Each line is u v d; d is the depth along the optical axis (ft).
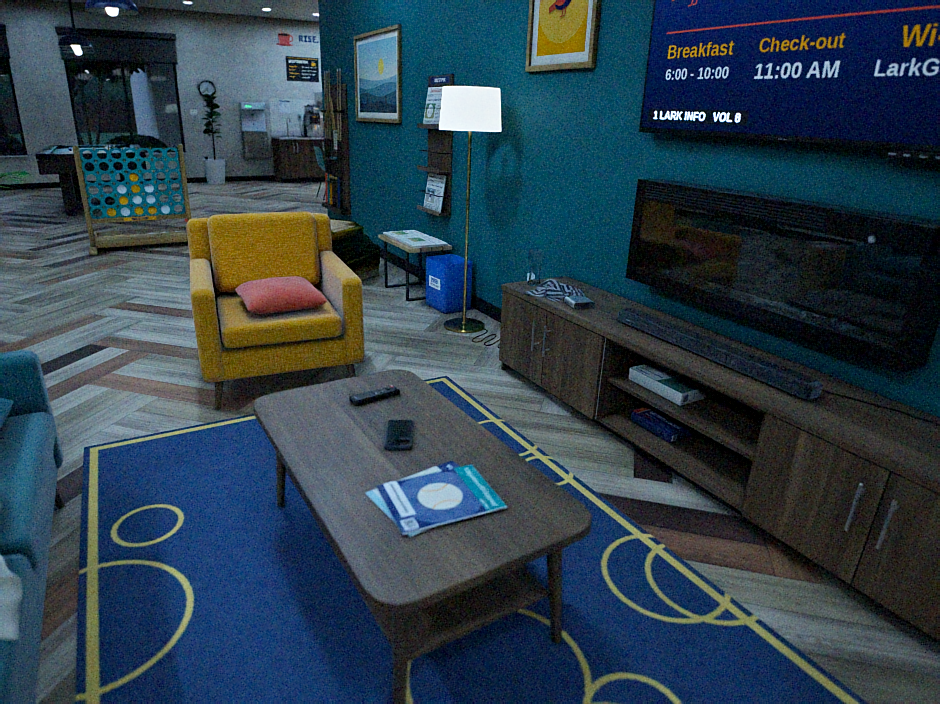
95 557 6.103
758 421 7.561
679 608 5.744
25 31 31.154
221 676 4.868
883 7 5.832
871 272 6.551
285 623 5.423
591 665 5.107
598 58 9.726
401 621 4.231
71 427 8.608
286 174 38.620
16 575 3.840
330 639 5.276
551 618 5.228
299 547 6.395
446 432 6.056
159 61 34.620
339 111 20.025
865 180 6.505
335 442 5.798
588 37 9.791
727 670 5.080
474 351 11.970
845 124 6.361
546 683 4.928
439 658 5.131
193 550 6.278
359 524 4.652
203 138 37.338
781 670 5.084
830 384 6.874
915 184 6.079
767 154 7.468
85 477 7.428
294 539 6.513
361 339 9.721
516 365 10.560
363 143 19.249
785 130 6.962
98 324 12.740
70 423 8.716
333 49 20.319
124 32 33.142
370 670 4.991
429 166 15.419
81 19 32.211
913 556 5.247
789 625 5.582
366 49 17.778
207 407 9.356
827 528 5.945
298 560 6.207
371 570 4.183
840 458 5.722
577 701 4.776
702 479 7.444
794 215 6.819
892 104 5.925
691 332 7.795
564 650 5.249
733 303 7.741
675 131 8.349
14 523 4.517
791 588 6.044
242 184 37.583
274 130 39.261
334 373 10.744
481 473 5.380
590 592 5.919
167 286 15.619
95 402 9.370
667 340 7.973
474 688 4.864
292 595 5.748
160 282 15.959
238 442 8.374
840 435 5.721
